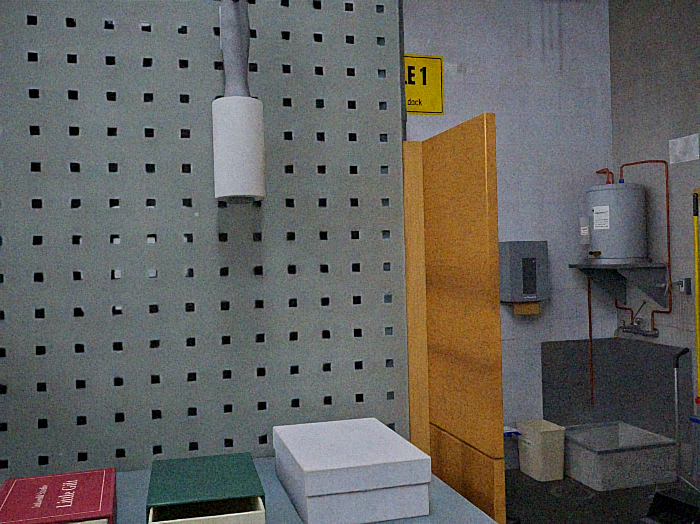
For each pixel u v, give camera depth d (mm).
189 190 764
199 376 766
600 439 4926
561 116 4914
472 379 724
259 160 709
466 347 736
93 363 737
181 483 587
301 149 798
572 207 4932
